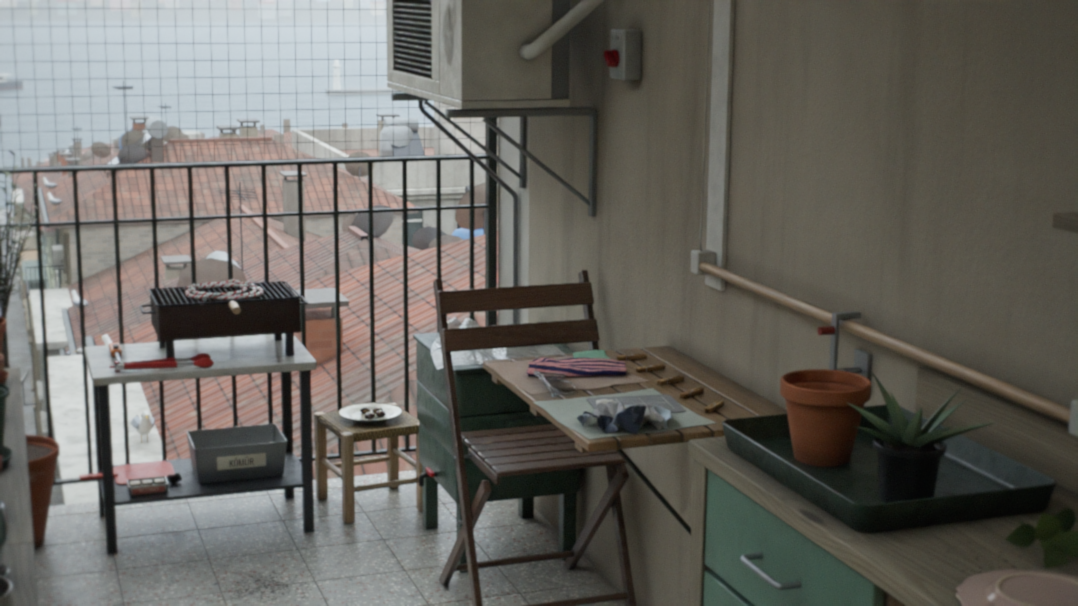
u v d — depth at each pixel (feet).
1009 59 7.846
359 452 16.242
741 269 10.860
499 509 15.532
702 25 11.220
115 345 14.547
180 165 14.962
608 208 13.184
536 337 13.022
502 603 13.196
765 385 10.619
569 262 14.182
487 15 12.495
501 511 15.474
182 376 14.070
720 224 11.046
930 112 8.540
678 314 11.933
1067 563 6.563
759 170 10.511
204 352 14.768
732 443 8.032
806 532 7.105
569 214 14.105
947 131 8.397
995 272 8.065
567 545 14.145
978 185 8.160
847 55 9.335
